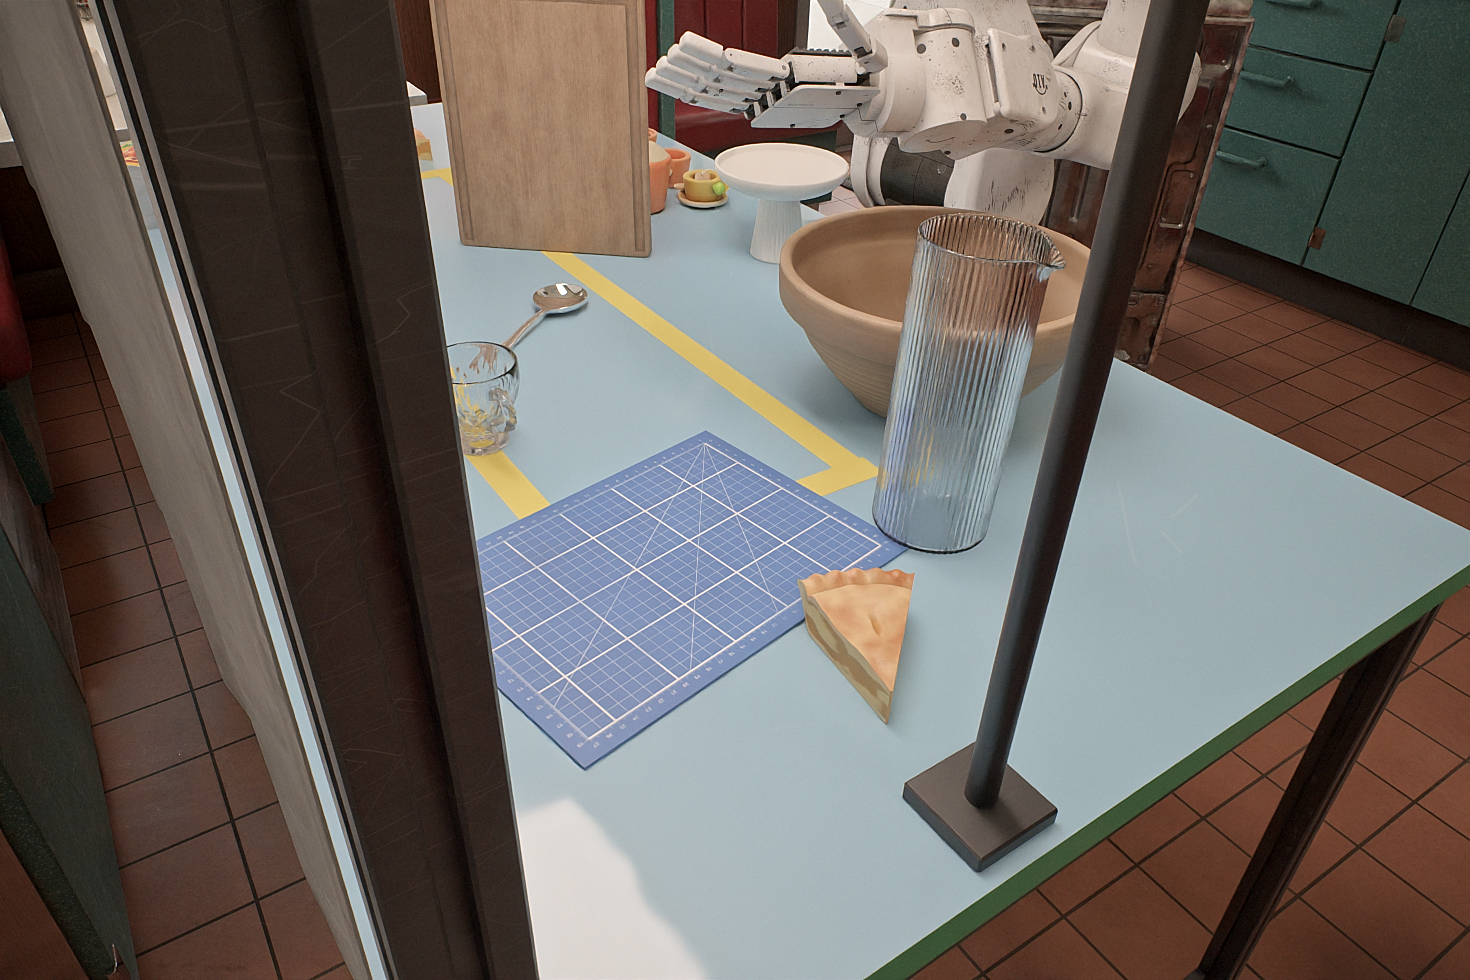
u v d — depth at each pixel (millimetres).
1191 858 1498
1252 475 857
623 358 996
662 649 664
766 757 597
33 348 2663
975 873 538
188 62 156
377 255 186
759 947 501
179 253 191
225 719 1662
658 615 691
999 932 1393
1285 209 2965
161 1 150
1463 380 2737
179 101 158
